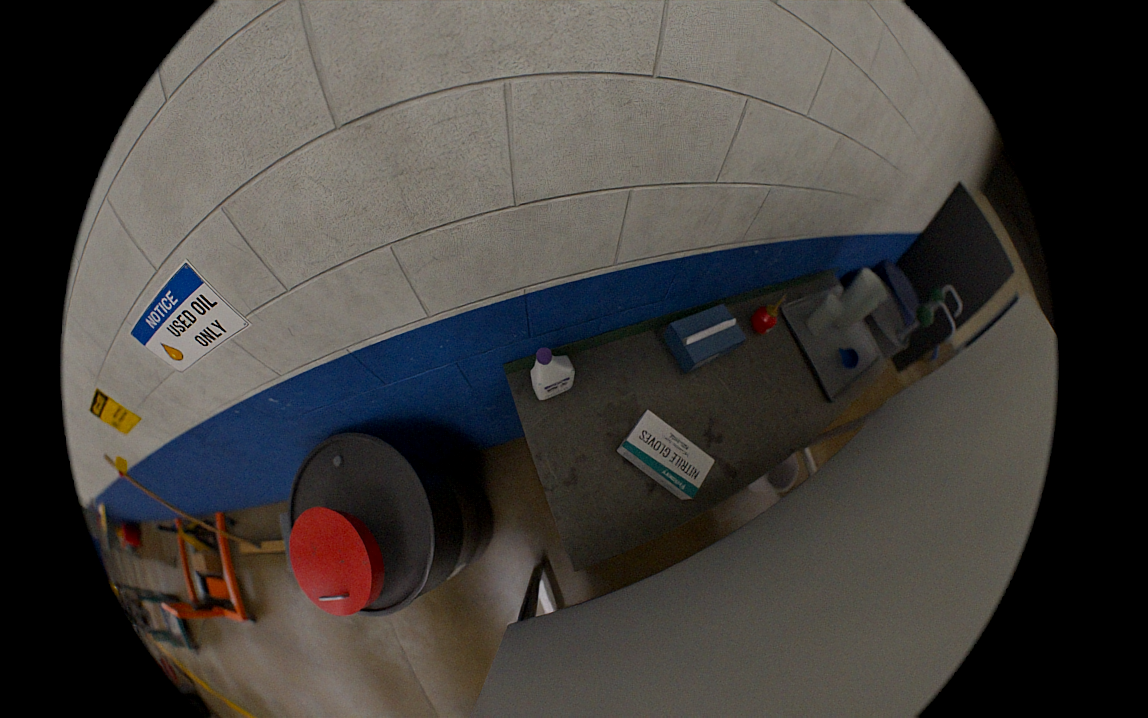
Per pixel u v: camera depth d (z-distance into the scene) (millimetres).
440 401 948
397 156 292
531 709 228
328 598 446
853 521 335
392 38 157
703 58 257
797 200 604
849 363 960
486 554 1427
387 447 804
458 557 920
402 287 492
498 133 319
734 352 985
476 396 1012
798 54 218
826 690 78
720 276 857
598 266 641
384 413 879
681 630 340
